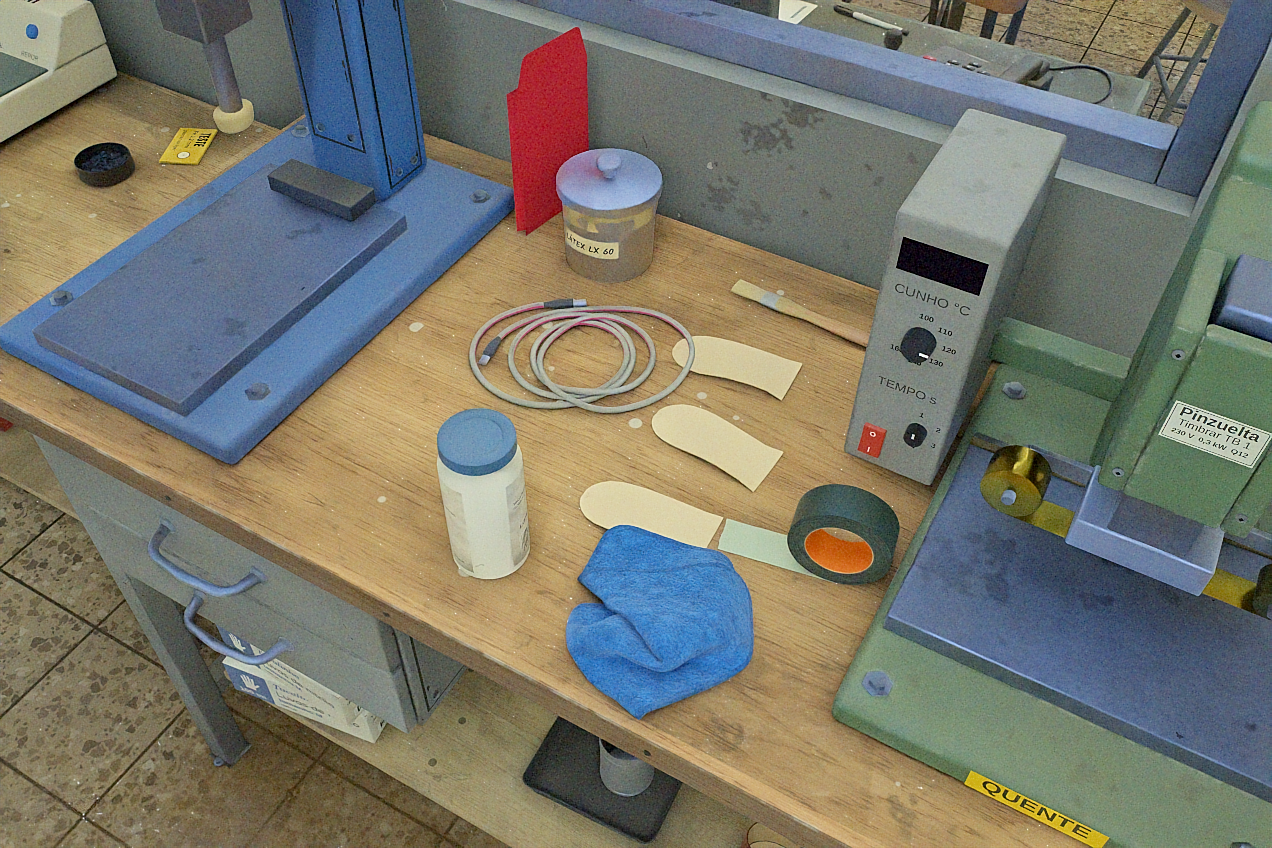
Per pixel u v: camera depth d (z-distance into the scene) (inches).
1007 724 32.59
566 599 36.82
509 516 35.26
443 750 61.34
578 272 48.36
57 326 42.85
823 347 45.48
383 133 47.80
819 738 33.49
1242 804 30.99
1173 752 31.67
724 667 34.87
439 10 52.55
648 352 45.14
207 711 64.81
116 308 43.61
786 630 36.10
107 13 65.71
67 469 47.97
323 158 49.81
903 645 34.40
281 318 43.40
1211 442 27.65
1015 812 31.97
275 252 46.17
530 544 38.37
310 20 44.48
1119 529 32.03
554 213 51.28
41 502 83.60
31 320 44.24
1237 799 31.09
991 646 33.50
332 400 43.03
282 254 46.08
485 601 36.73
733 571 36.72
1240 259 27.24
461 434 34.03
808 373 44.42
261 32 59.91
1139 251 42.58
